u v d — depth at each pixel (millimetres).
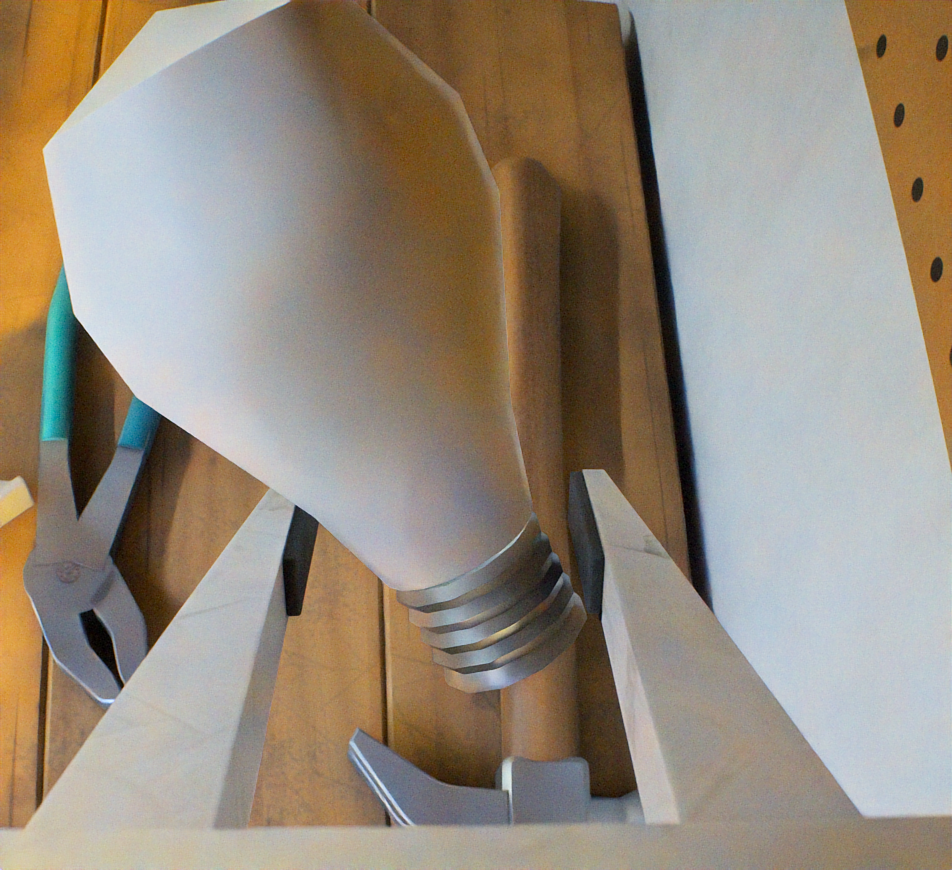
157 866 79
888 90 319
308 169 137
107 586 474
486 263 158
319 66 138
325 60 139
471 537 176
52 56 559
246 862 79
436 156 146
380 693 494
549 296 539
